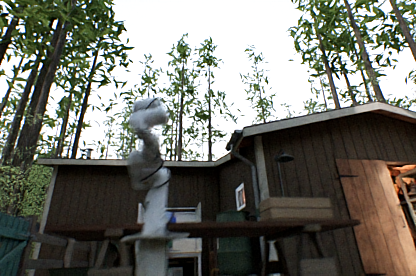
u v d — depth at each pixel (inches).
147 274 41.38
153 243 43.77
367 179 172.65
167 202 273.02
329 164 173.99
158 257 43.39
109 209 261.07
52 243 157.38
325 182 167.68
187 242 235.16
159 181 48.66
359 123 193.41
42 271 230.11
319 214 77.01
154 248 43.55
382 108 187.13
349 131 188.69
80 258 238.91
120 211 261.88
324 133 184.40
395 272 148.86
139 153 47.15
